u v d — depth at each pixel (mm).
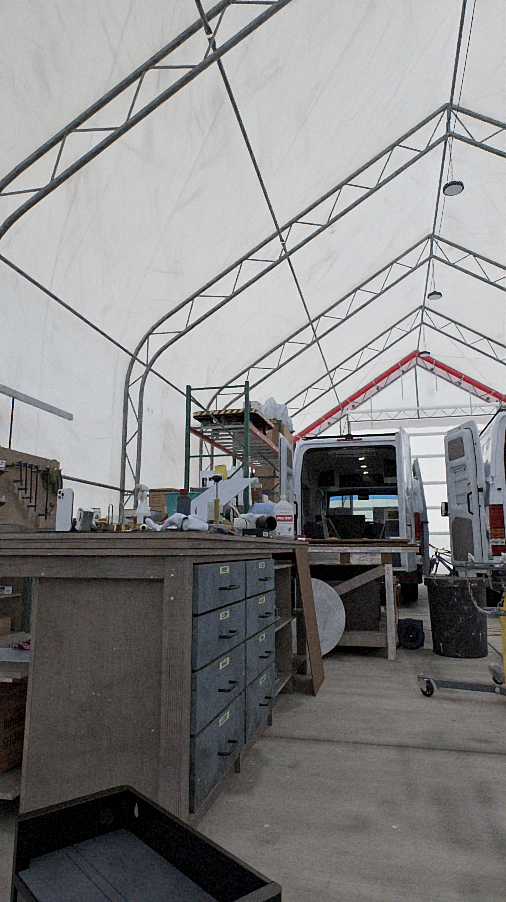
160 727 1654
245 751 2395
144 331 9126
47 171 5817
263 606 2657
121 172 6350
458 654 4553
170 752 1635
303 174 8193
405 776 2187
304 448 9179
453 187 8374
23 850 1109
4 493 5582
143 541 1755
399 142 8751
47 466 6302
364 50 6884
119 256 7454
